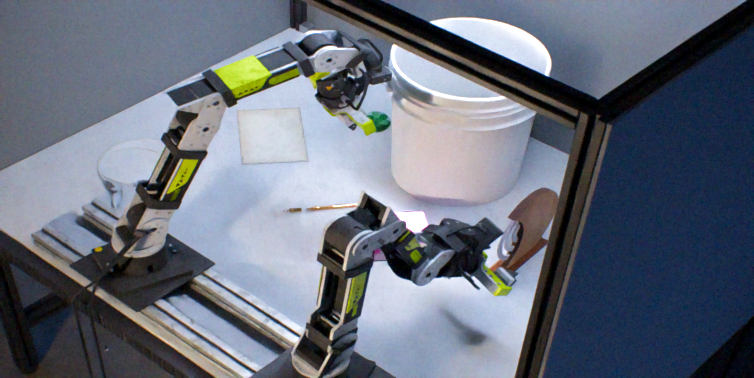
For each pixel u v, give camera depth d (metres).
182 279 2.252
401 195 2.523
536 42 2.394
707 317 1.978
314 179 2.552
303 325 2.232
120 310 2.247
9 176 2.524
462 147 2.350
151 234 2.179
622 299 1.513
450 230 2.036
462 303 2.290
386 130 2.690
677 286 1.692
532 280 2.344
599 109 1.135
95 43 2.523
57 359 3.003
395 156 2.502
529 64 2.443
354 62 2.090
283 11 2.935
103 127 2.661
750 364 3.074
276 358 2.113
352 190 2.529
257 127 2.680
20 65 2.405
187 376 2.138
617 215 1.291
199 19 2.721
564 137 2.623
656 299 1.646
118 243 2.210
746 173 1.599
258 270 2.338
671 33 2.261
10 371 2.970
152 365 2.998
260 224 2.438
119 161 2.574
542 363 1.431
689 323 1.901
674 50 1.215
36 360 2.947
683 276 1.683
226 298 2.226
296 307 2.266
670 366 1.991
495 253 2.398
